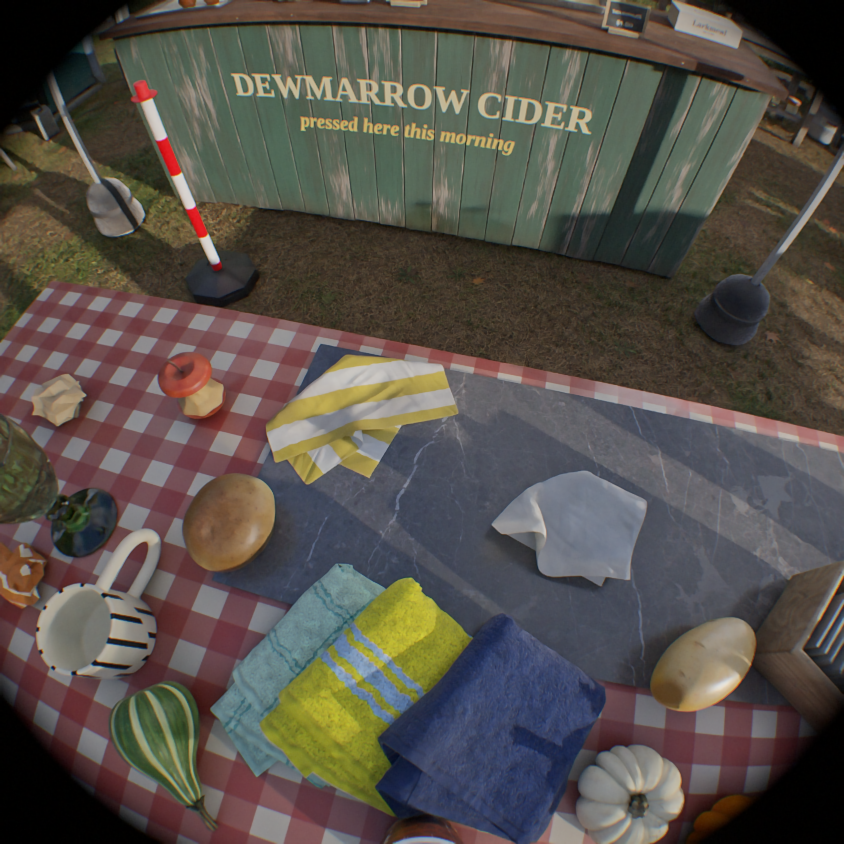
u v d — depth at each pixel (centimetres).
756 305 157.9
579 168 162.1
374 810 32.4
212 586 41.5
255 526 38.4
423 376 53.6
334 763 30.0
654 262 188.4
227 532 37.5
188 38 146.1
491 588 41.7
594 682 35.7
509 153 163.9
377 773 30.2
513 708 32.8
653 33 128.9
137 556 42.6
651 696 37.0
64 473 47.0
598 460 48.9
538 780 31.2
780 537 44.3
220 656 38.2
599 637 39.5
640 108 138.0
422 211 195.5
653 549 43.8
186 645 38.6
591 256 194.4
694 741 34.8
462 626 39.9
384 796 29.1
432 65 142.5
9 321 177.3
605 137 149.7
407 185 186.0
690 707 31.7
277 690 34.3
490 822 29.9
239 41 145.6
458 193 183.9
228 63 153.6
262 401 52.5
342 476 47.3
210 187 208.0
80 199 224.7
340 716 30.9
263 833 31.0
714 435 50.8
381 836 31.3
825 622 33.4
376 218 204.3
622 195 166.7
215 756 33.9
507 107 149.3
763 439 50.6
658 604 40.9
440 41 135.2
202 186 208.4
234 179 201.3
